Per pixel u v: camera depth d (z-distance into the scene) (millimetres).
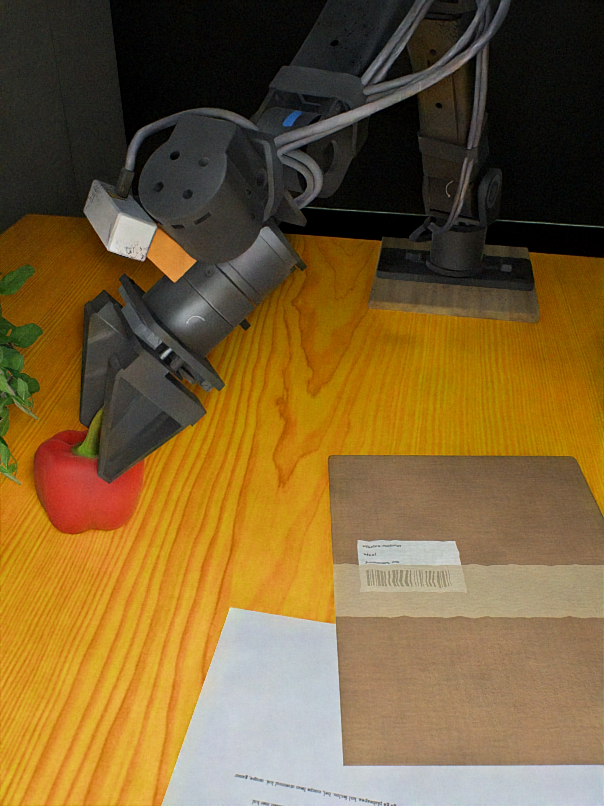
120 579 543
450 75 716
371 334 840
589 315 884
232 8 2932
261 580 544
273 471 644
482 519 594
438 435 689
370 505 605
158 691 468
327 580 545
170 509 603
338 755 436
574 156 3052
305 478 637
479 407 726
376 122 3092
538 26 2812
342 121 475
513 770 430
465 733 444
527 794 419
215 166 449
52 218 1109
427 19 674
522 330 852
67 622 511
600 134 2991
